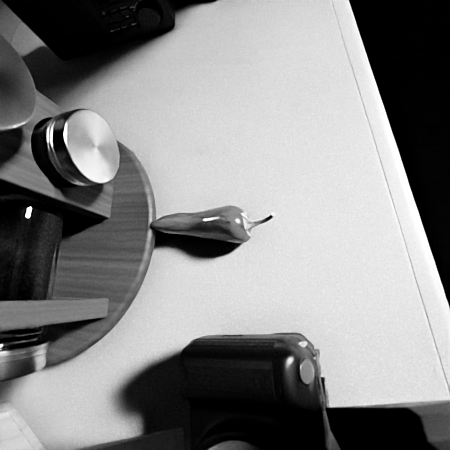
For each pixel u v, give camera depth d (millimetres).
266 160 227
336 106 220
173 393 202
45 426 228
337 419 124
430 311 167
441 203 957
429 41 1116
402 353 166
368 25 1220
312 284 192
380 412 92
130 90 298
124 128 287
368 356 171
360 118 211
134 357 219
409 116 1065
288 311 192
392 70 1133
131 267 219
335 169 208
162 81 287
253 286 204
